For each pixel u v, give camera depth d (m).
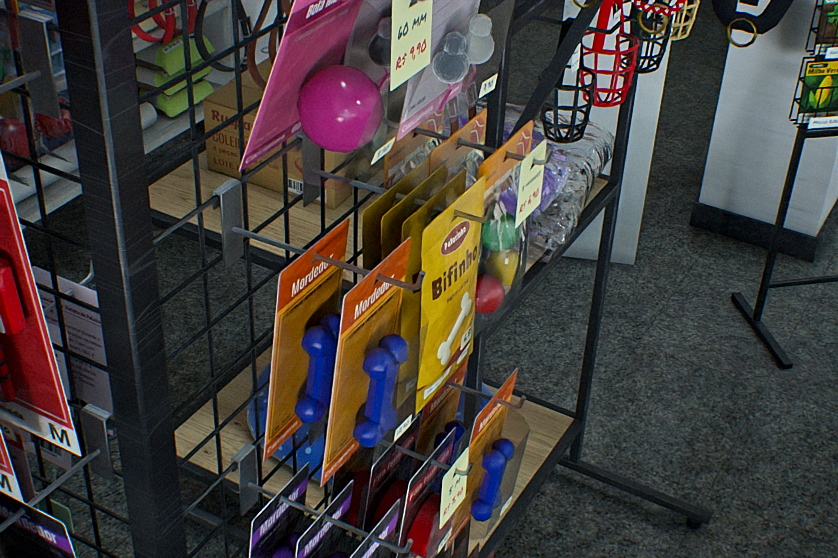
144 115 3.213
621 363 2.863
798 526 2.446
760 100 3.117
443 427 1.161
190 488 2.467
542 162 0.932
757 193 3.250
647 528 2.425
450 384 1.102
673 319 3.017
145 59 3.246
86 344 1.041
